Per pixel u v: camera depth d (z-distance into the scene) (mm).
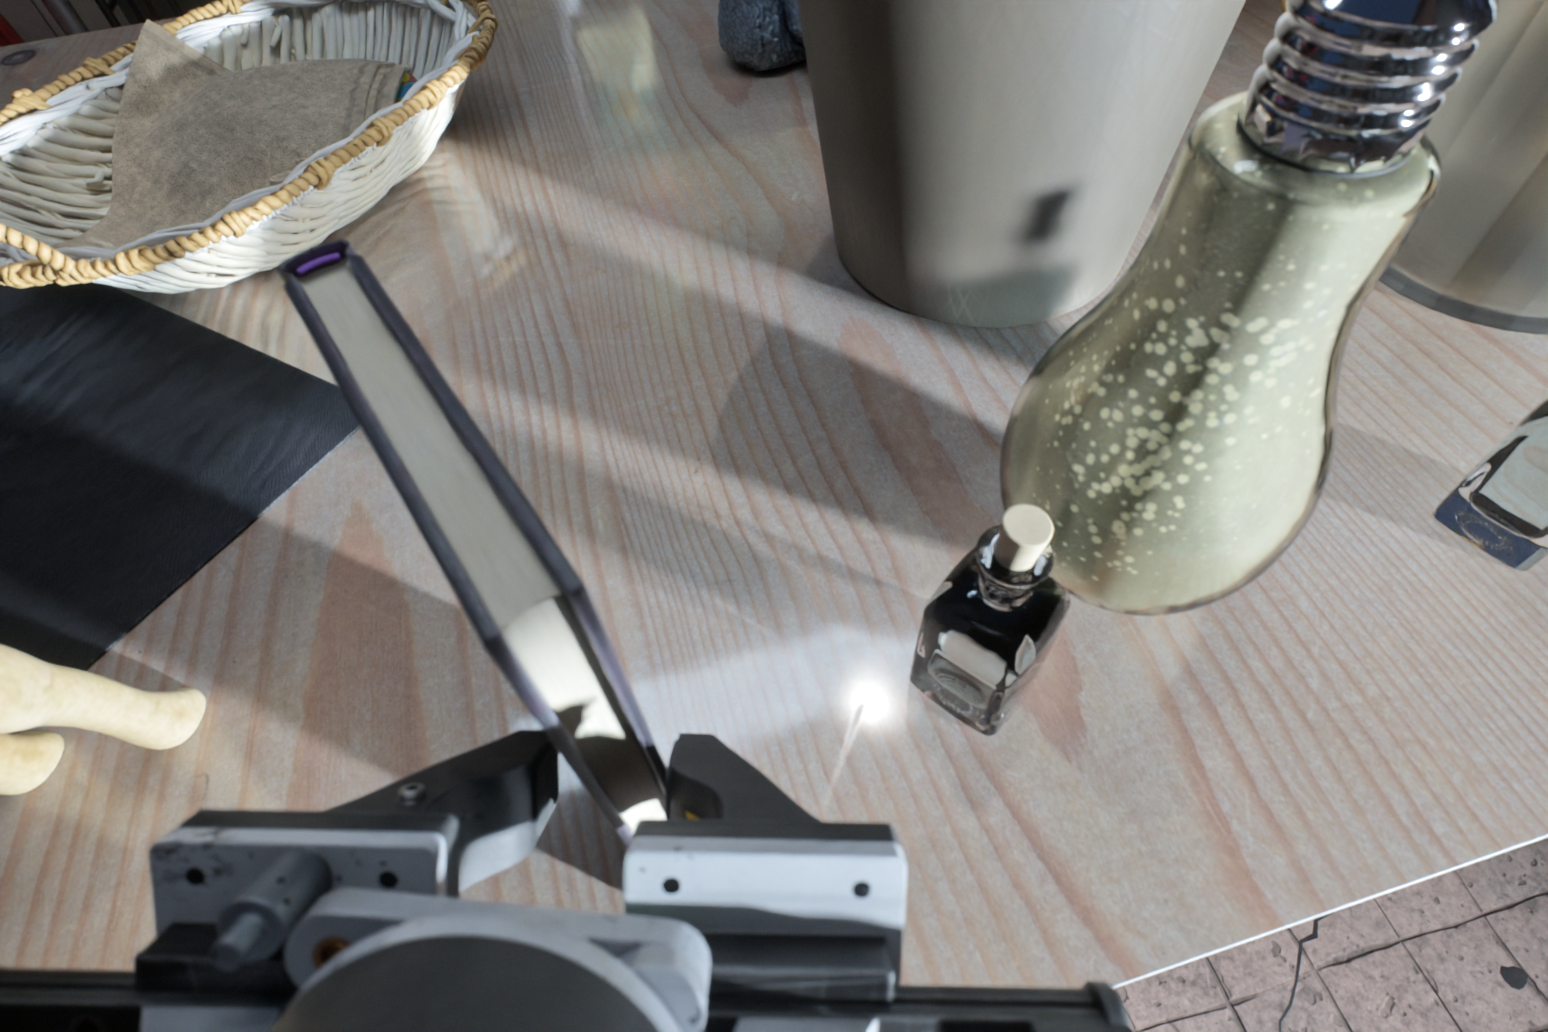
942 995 122
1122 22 308
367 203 517
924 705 317
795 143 559
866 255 436
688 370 433
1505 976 878
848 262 463
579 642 136
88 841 302
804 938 126
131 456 414
